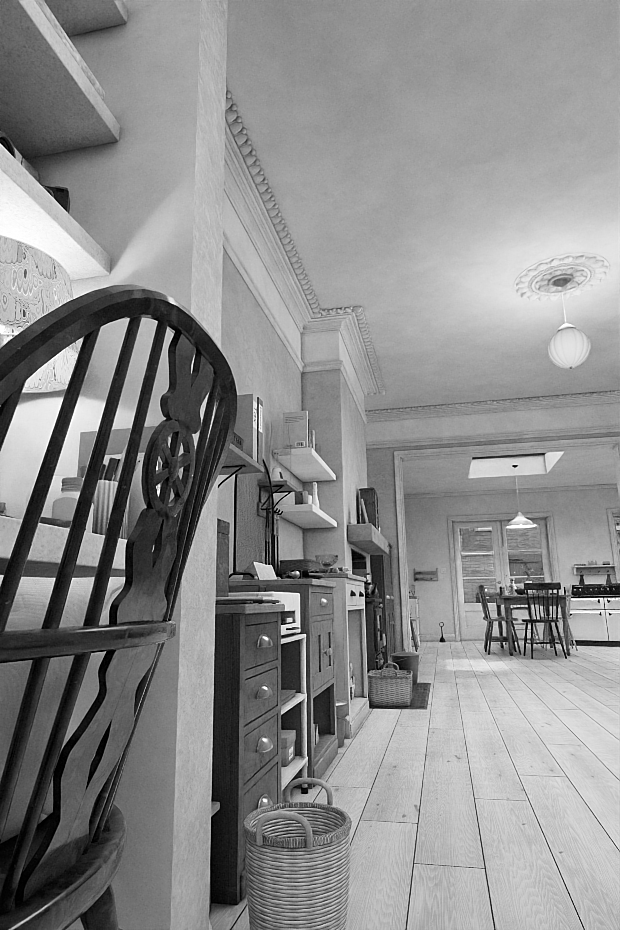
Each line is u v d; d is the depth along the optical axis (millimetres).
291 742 2212
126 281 1255
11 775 476
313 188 3100
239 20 2201
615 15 2205
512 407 6552
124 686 586
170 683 1048
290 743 2197
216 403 774
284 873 1152
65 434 480
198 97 1327
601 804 2071
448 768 2544
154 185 1295
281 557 3631
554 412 6467
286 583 2485
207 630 1187
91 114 1267
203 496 779
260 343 3471
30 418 1232
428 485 10135
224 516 2705
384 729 3339
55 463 475
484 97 2555
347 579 3377
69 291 1095
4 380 430
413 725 3434
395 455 6716
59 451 477
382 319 4552
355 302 4287
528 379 5844
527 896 1438
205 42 1397
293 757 2239
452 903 1410
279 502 3666
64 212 1118
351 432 4870
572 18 2213
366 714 3734
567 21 2225
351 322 4548
